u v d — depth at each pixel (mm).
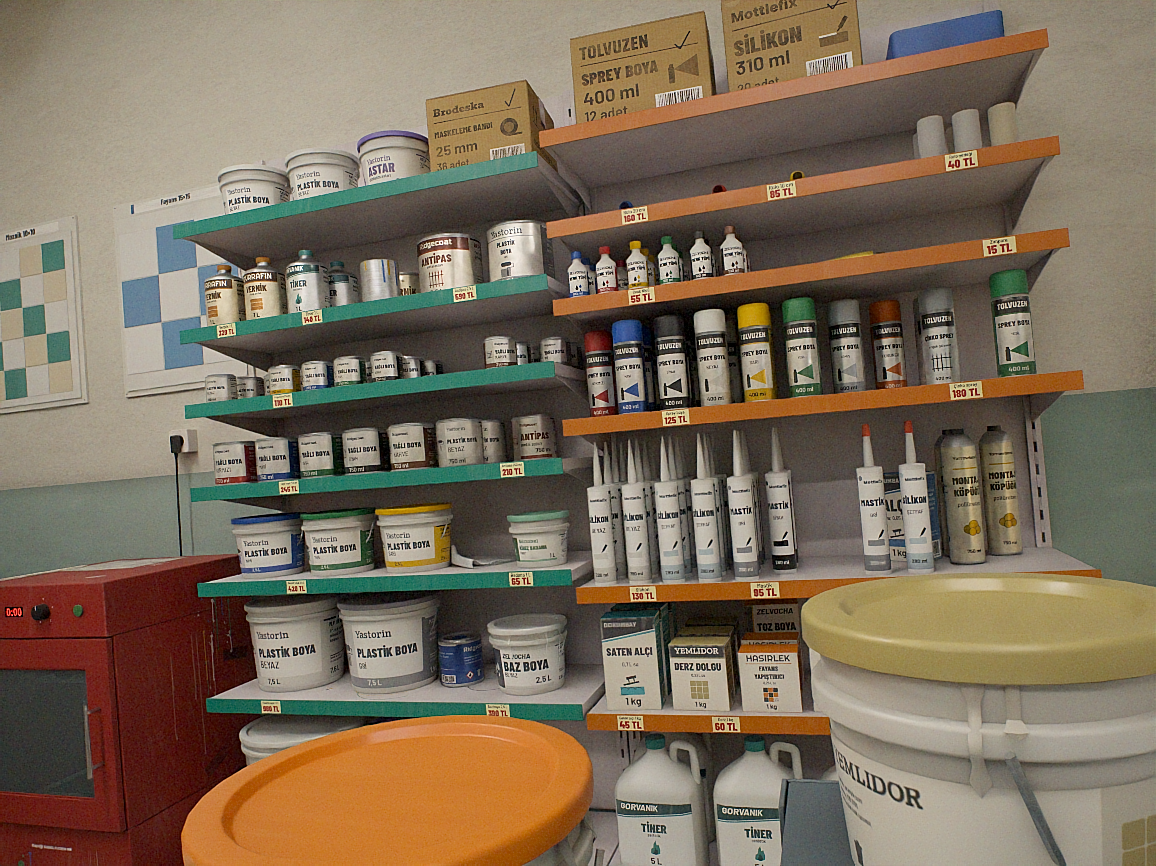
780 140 1822
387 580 1841
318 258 2299
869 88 1582
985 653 256
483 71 2185
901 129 1812
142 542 2532
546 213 2096
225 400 1973
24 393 2655
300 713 1911
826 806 411
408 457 1852
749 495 1637
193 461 2473
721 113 1648
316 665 2025
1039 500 1746
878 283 1689
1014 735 253
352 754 436
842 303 1658
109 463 2571
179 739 2032
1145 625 263
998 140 1521
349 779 400
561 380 1802
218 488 1980
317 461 1934
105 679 1856
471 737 448
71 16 2619
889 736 279
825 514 1893
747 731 1603
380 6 2278
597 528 1717
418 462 1857
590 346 1813
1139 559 1732
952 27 1498
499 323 2135
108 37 2572
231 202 2065
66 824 1894
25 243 2656
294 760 422
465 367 2164
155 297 2492
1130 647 250
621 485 1869
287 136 2370
